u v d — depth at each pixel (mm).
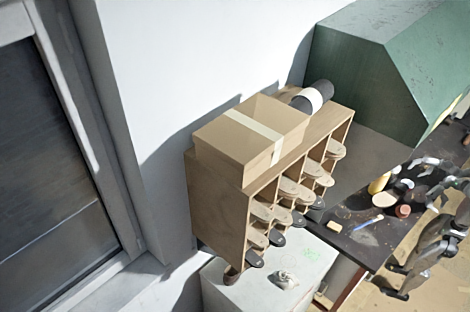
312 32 1201
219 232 1237
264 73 1140
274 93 1255
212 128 981
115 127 923
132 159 973
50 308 1249
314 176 1163
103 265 1350
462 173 1863
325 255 1703
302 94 1092
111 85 784
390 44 1073
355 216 1844
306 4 1081
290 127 965
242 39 964
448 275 2565
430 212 2948
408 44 1112
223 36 905
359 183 1459
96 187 1084
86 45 756
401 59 1085
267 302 1566
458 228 1892
